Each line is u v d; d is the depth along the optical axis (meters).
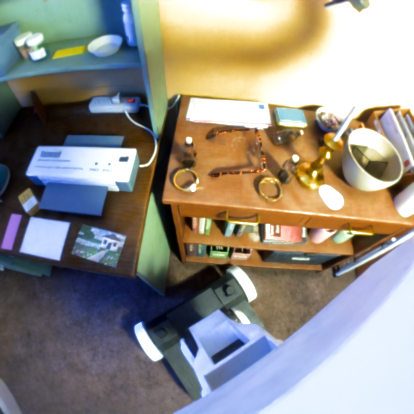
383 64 0.587
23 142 0.773
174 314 1.084
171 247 1.412
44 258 0.606
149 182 0.706
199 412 0.094
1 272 1.305
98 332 1.204
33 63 0.549
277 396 0.054
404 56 0.534
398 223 0.626
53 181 0.670
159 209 0.956
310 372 0.055
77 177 0.635
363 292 0.099
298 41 0.597
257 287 1.325
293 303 1.288
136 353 1.168
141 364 1.145
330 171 0.689
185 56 0.694
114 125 0.797
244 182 0.665
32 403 0.993
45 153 0.667
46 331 1.183
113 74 0.765
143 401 1.062
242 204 0.638
